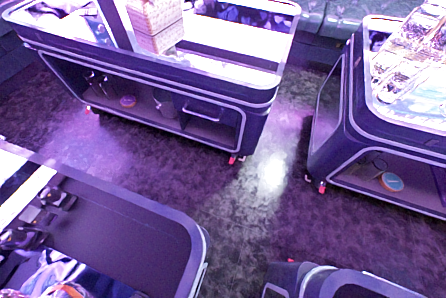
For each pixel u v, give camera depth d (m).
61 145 1.195
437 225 1.006
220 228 0.970
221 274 0.868
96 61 0.808
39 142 1.202
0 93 1.366
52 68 0.984
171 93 0.813
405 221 1.010
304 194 1.071
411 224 1.004
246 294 0.833
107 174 1.103
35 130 1.248
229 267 0.883
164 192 1.058
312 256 0.915
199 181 1.096
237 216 1.002
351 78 0.784
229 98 0.711
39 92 1.423
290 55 1.616
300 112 1.383
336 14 1.276
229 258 0.902
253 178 1.114
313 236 0.960
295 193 1.073
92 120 1.302
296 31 1.407
